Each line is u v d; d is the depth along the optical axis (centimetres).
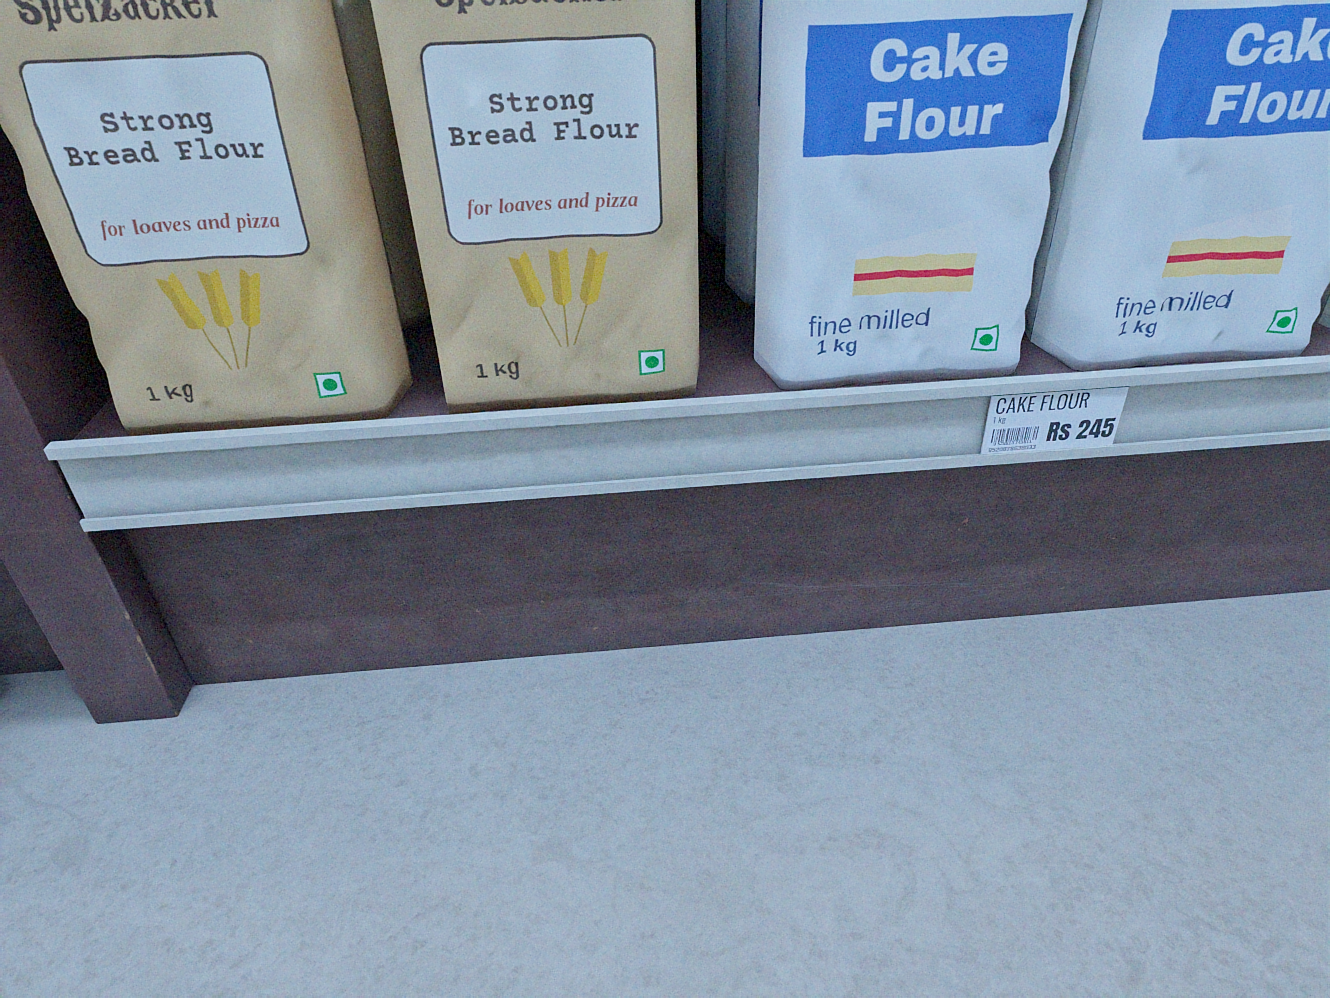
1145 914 34.7
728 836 38.1
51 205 32.0
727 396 37.3
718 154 53.0
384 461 37.5
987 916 34.8
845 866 36.8
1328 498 46.1
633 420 37.4
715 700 44.5
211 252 33.5
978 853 37.1
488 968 33.7
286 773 41.5
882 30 31.5
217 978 33.7
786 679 45.5
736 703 44.3
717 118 51.9
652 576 45.0
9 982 33.8
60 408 36.9
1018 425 39.0
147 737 43.5
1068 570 47.3
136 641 41.6
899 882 36.1
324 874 37.1
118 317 34.4
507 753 42.1
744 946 34.1
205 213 32.7
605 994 32.8
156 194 32.1
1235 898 35.1
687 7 31.2
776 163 35.3
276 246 33.3
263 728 43.8
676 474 39.1
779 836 38.0
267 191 32.2
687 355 37.7
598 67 31.2
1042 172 35.0
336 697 45.4
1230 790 39.3
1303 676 44.7
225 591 43.1
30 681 46.9
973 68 32.6
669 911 35.4
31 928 35.5
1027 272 37.5
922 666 46.0
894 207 35.1
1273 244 37.2
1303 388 39.6
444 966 33.8
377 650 46.1
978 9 31.6
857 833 38.0
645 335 36.7
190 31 29.4
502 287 35.2
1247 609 48.9
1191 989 32.3
